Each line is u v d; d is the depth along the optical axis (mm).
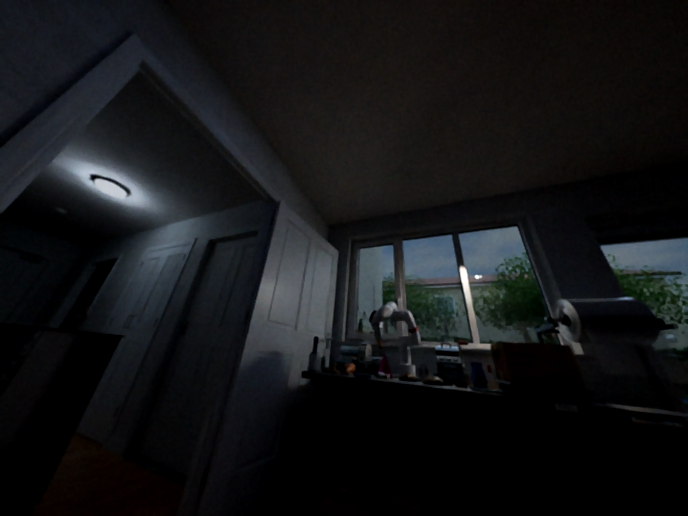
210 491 1005
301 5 1077
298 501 1328
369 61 1257
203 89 1253
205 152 1937
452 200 2240
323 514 1044
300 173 2072
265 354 1404
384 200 2322
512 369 1073
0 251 3339
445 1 1028
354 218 2660
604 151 1635
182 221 3032
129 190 2514
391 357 1863
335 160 1904
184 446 1569
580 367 1403
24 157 642
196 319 2120
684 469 1105
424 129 1592
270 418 1356
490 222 2128
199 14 1135
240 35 1198
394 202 2339
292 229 1841
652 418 984
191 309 2211
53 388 1081
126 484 1346
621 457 911
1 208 627
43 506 1119
